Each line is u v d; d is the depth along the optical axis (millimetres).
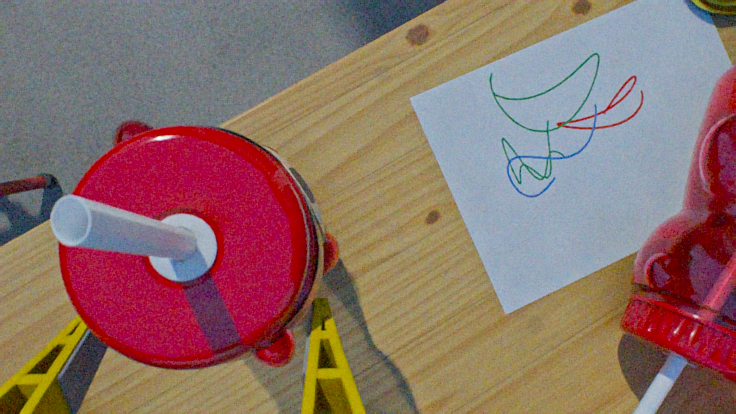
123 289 145
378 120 308
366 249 306
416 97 310
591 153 319
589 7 322
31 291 289
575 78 319
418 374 307
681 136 325
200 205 147
